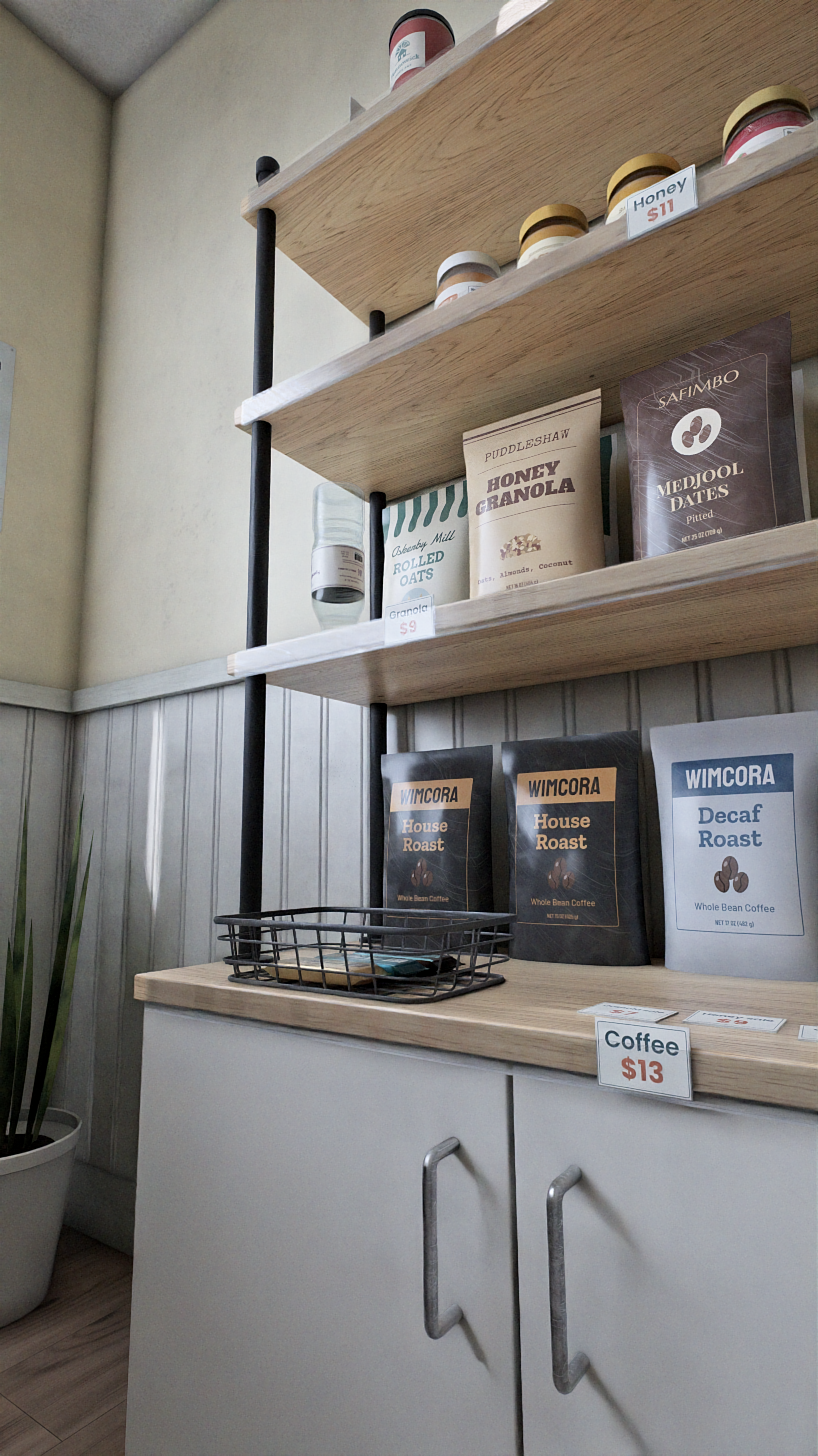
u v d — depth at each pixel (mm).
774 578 607
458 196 984
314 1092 636
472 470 874
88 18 1664
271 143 1464
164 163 1679
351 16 1374
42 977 1497
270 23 1515
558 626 730
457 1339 536
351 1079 616
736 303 756
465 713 1049
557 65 822
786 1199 432
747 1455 428
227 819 1298
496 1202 532
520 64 820
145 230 1690
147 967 1372
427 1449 538
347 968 640
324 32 1413
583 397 825
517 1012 573
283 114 1453
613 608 678
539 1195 515
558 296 744
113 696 1499
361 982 664
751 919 715
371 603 1116
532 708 990
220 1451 646
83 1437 888
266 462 945
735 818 742
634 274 716
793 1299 424
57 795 1559
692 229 665
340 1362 589
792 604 672
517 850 871
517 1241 529
